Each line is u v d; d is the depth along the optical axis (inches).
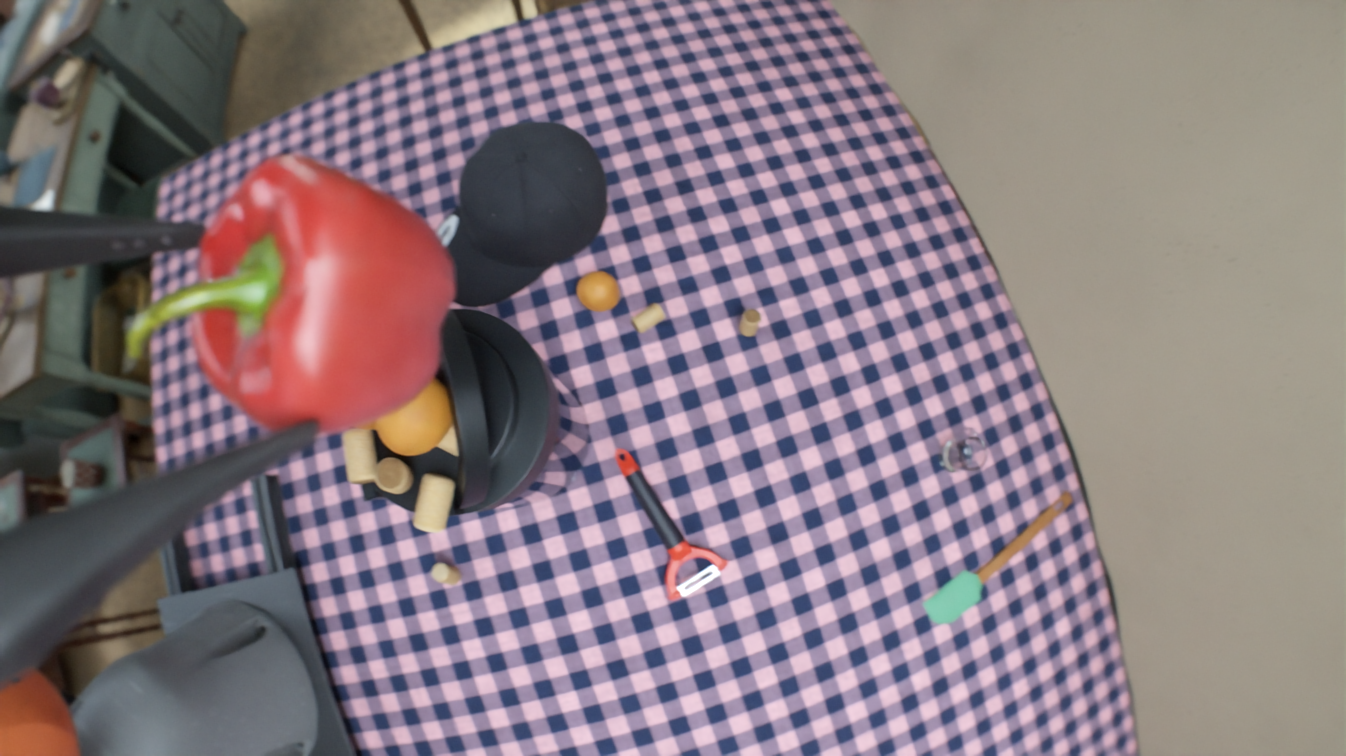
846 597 21.81
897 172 27.26
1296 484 10.54
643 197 26.82
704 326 25.06
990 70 20.80
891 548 22.31
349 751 18.58
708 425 23.89
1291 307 10.08
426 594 21.97
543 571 22.29
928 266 25.81
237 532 22.49
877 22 27.59
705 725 20.43
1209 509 14.63
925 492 22.92
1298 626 10.23
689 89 28.67
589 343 24.90
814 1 30.84
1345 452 8.66
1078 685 19.91
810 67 29.19
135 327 3.95
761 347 24.78
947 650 20.94
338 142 28.29
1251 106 9.53
